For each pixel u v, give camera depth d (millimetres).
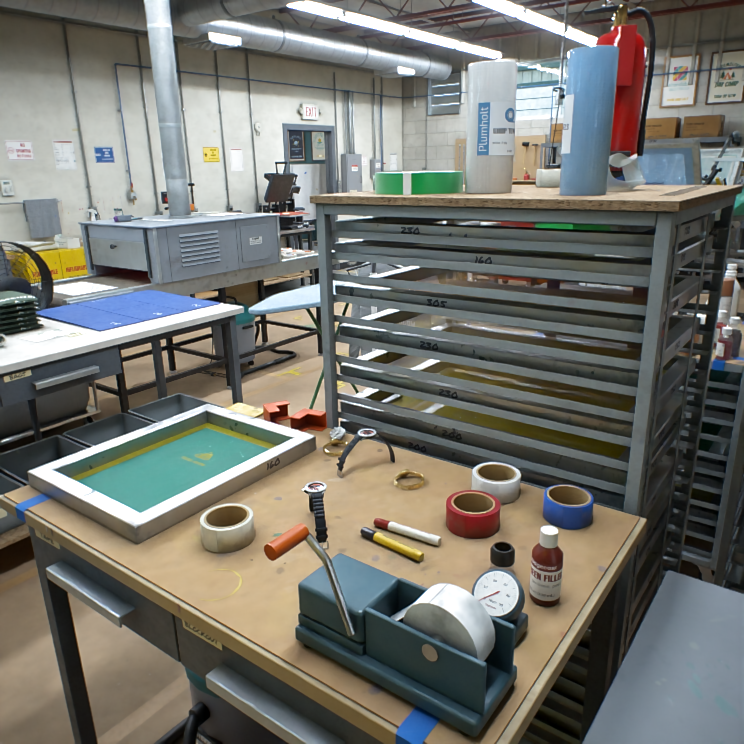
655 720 966
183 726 1861
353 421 1763
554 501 1230
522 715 820
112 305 3258
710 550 2687
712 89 8026
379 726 814
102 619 2353
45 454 3050
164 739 1813
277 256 4853
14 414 3622
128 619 1215
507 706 829
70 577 1276
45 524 1288
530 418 1434
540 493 1357
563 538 1194
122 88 6722
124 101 6764
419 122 10569
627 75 1644
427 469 1474
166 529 1252
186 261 4196
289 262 5029
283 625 984
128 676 2086
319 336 5497
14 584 2562
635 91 1686
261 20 6686
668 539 1905
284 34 6929
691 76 8112
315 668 898
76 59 6293
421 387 1615
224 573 1113
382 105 10215
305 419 1743
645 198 1193
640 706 992
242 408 1858
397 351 1608
